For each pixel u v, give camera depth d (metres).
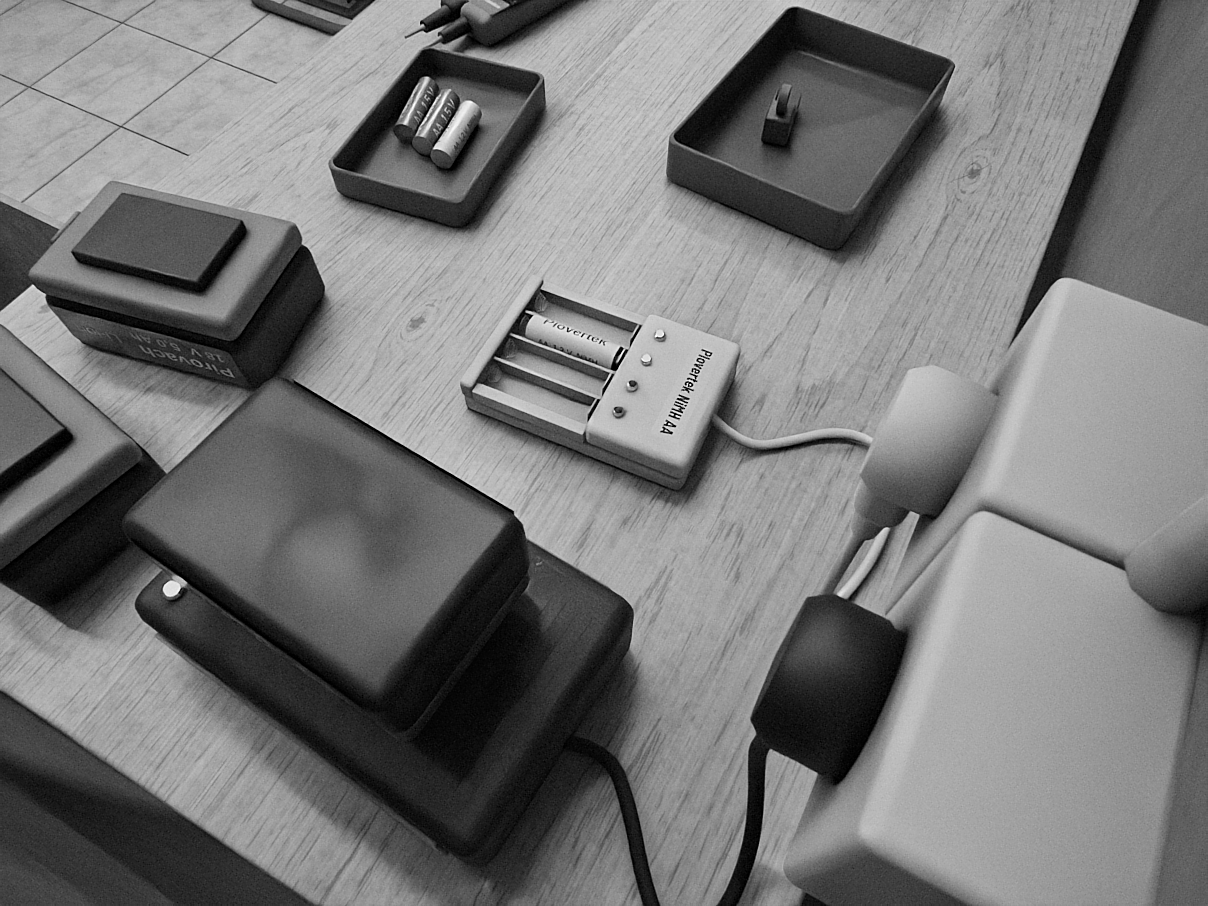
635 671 0.357
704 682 0.355
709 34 0.595
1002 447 0.184
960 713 0.153
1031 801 0.145
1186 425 0.186
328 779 0.334
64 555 0.355
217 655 0.309
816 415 0.426
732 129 0.537
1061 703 0.154
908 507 0.225
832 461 0.412
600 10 0.610
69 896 0.338
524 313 0.435
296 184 0.512
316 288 0.450
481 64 0.545
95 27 2.114
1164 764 0.149
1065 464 0.181
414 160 0.520
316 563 0.261
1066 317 0.202
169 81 2.002
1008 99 0.559
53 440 0.345
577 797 0.331
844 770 0.180
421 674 0.250
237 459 0.280
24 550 0.340
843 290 0.470
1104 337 0.199
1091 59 0.582
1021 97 0.560
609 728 0.344
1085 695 0.155
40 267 0.404
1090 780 0.147
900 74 0.556
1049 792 0.146
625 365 0.408
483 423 0.422
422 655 0.248
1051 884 0.139
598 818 0.327
